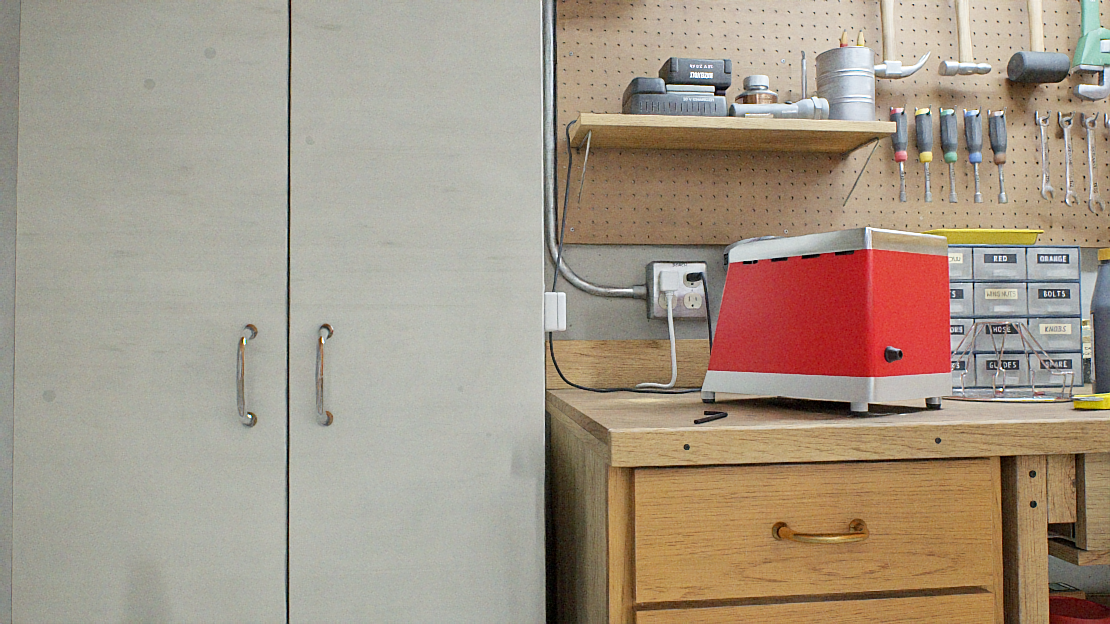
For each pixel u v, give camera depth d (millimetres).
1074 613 1207
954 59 1571
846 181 1536
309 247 1025
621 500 891
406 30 1049
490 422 1045
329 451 1019
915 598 908
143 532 990
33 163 988
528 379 1052
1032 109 1587
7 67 1398
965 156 1567
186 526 996
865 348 934
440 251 1044
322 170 1030
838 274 965
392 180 1040
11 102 1397
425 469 1033
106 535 984
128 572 986
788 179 1522
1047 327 1402
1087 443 893
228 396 1007
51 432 981
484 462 1042
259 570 1004
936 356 1008
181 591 993
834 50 1416
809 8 1538
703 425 867
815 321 991
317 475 1017
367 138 1038
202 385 1004
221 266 1011
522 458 1048
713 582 881
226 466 1004
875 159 1544
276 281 1018
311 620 1010
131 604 985
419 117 1047
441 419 1037
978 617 916
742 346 1086
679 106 1364
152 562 990
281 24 1030
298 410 1016
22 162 987
